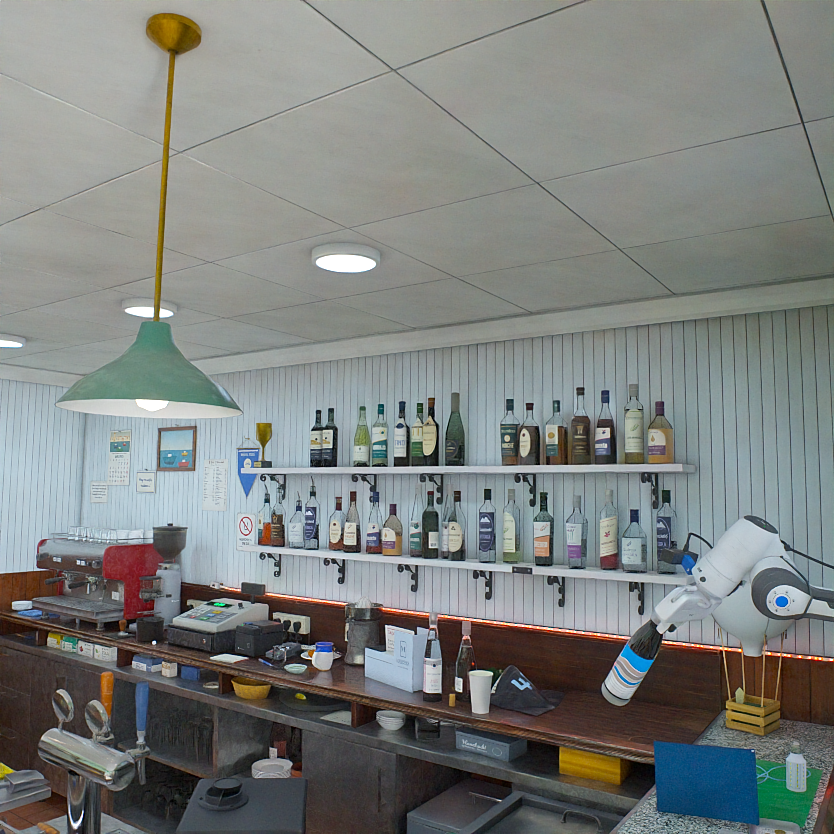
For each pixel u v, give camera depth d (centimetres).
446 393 346.8
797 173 172.8
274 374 411.7
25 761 422.3
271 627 356.8
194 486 441.8
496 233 219.2
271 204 198.4
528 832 220.7
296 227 216.0
